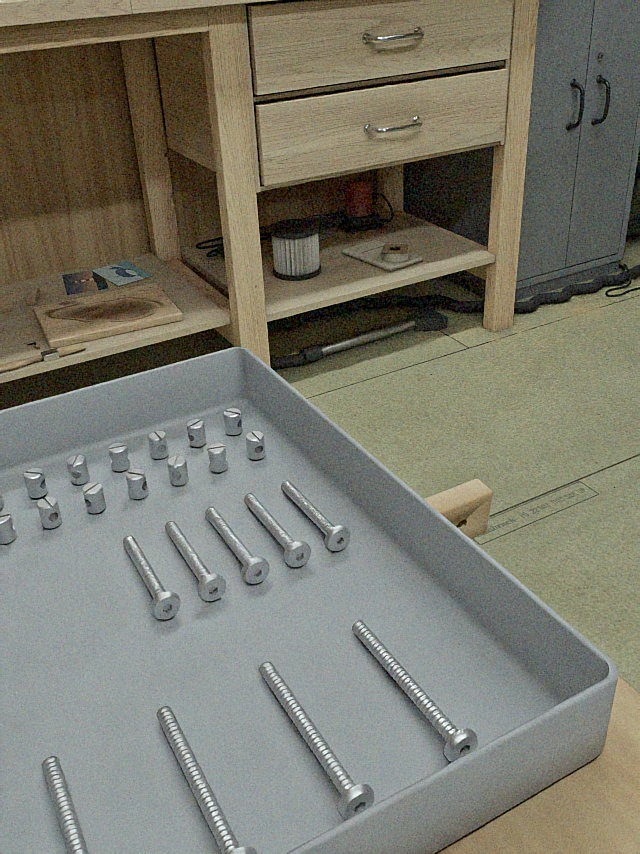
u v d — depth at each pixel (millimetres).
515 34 1928
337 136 1809
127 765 298
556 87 2209
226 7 1590
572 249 2498
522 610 316
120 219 2311
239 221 1794
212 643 347
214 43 1608
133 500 435
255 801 284
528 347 2224
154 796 287
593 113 2309
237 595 371
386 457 1806
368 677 327
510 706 313
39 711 320
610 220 2523
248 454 461
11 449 457
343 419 1950
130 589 377
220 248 2268
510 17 1890
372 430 1903
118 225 2316
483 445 1829
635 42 2273
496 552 1524
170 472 440
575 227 2464
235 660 338
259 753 300
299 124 1754
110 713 318
